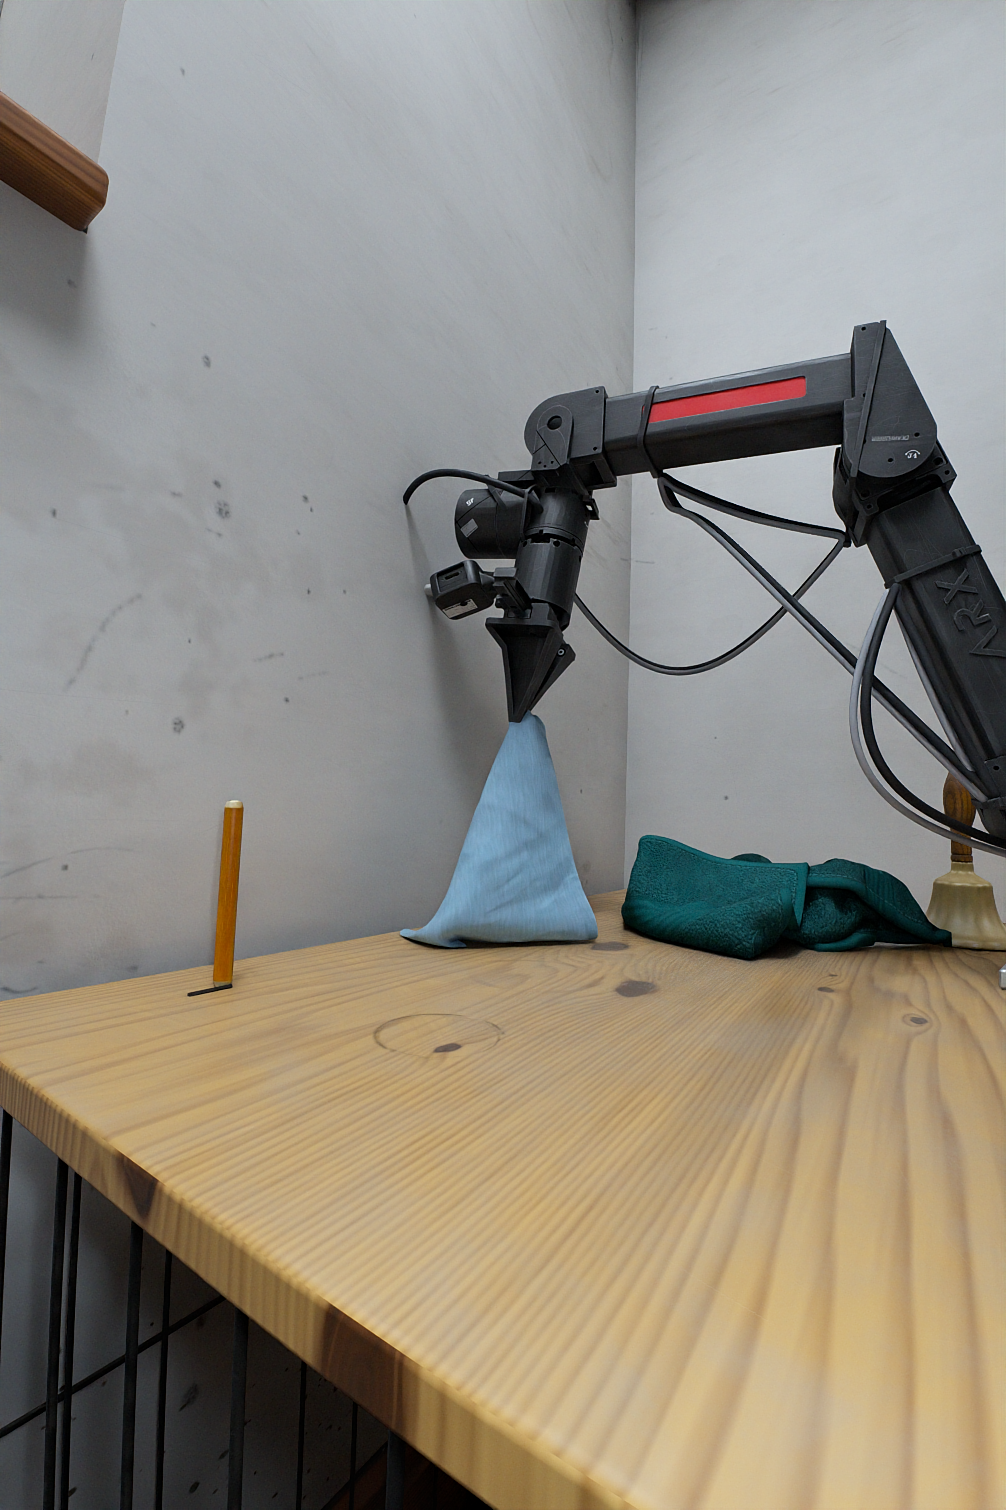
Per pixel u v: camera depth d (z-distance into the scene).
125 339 0.367
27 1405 0.313
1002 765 0.391
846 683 0.803
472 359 0.655
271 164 0.451
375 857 0.531
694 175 0.987
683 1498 0.087
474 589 0.561
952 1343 0.115
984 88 0.762
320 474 0.488
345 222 0.511
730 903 0.514
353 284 0.518
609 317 0.946
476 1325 0.119
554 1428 0.098
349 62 0.515
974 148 0.765
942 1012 0.336
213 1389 0.399
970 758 0.393
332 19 0.499
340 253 0.506
